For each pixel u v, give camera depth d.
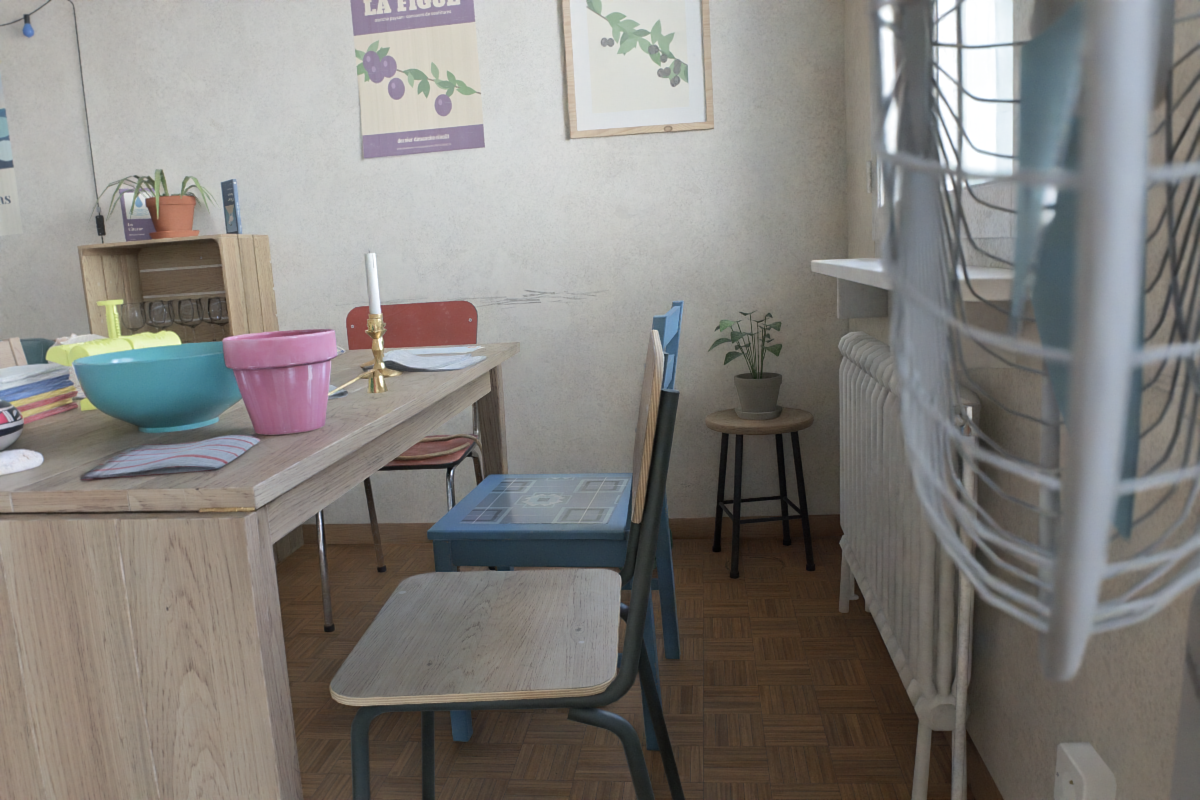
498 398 2.054
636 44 2.615
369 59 2.719
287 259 2.872
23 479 0.936
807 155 2.624
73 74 2.839
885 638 1.685
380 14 2.689
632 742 1.050
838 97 2.583
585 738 1.726
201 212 2.876
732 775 1.573
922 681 1.391
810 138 2.614
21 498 0.884
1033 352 0.131
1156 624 0.858
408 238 2.813
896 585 1.552
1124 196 0.102
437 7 2.666
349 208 2.816
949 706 1.379
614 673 1.059
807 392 2.757
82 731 0.891
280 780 0.875
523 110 2.696
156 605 0.856
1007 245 1.263
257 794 0.876
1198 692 0.262
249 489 0.851
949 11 0.328
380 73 2.724
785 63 2.582
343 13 2.702
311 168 2.806
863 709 1.767
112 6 2.781
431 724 1.451
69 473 0.953
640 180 2.695
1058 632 0.160
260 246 2.807
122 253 2.830
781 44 2.574
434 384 1.481
